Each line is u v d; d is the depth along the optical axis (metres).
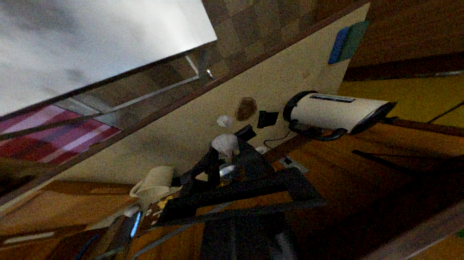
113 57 0.175
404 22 0.592
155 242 0.434
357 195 0.296
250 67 0.224
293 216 0.320
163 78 0.764
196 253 0.353
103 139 0.883
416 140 0.335
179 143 0.291
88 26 0.147
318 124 0.297
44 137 0.729
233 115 0.297
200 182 0.105
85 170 0.239
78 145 0.842
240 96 0.263
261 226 0.077
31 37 0.137
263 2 0.694
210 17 0.649
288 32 0.874
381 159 0.332
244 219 0.067
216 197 0.072
